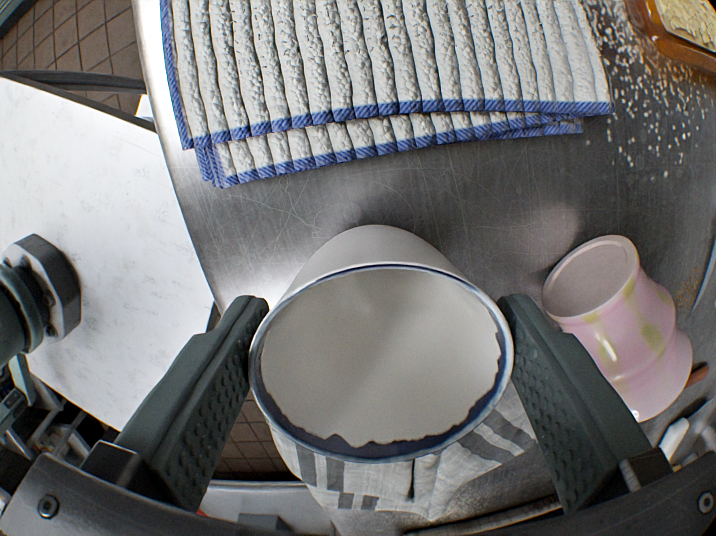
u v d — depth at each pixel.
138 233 0.354
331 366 0.141
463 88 0.121
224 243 0.174
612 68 0.127
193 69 0.119
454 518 0.295
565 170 0.152
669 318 0.114
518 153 0.151
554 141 0.147
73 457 1.489
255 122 0.129
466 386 0.110
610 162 0.148
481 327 0.103
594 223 0.163
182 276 0.375
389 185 0.160
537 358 0.076
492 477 0.259
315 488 0.264
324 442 0.108
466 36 0.114
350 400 0.129
